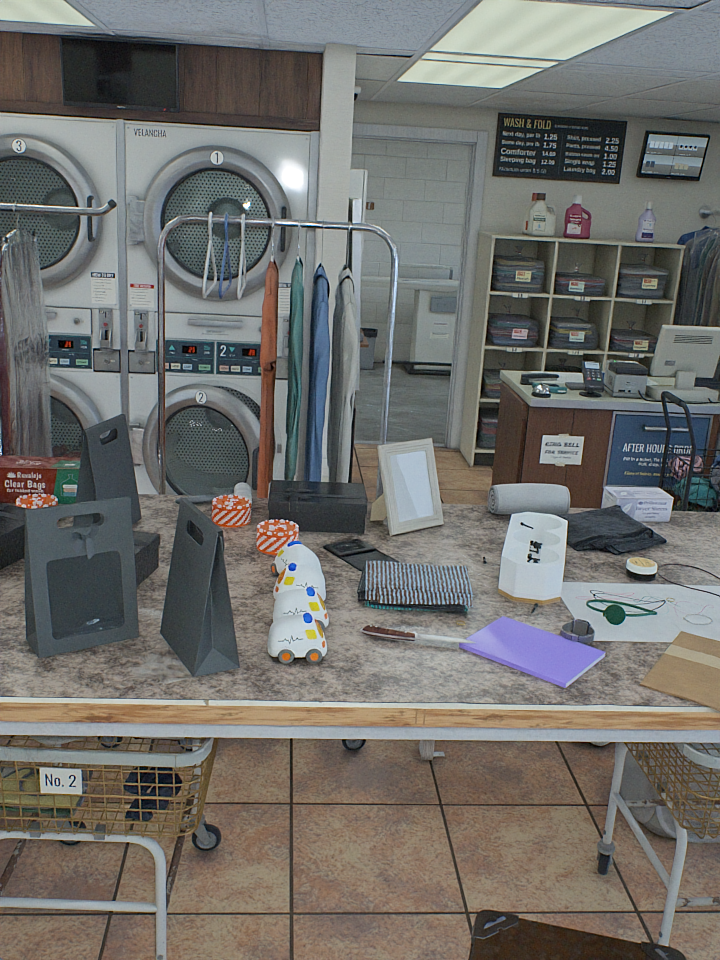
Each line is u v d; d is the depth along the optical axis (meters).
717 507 4.208
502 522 2.587
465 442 6.578
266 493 2.828
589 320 6.540
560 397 4.243
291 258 4.238
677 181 6.353
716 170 6.349
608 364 4.407
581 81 4.471
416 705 1.655
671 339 4.248
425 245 9.645
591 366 4.331
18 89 3.957
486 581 2.188
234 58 3.978
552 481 4.364
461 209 9.563
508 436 4.622
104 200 4.111
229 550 2.280
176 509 2.537
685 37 3.114
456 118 6.138
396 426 7.339
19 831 1.953
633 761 3.066
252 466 4.133
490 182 6.272
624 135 6.226
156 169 4.088
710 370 4.352
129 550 1.792
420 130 6.129
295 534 2.282
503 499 2.611
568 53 3.632
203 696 1.634
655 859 2.249
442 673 1.760
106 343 4.253
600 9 2.752
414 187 9.468
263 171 4.076
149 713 1.621
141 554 2.042
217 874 2.516
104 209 2.719
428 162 9.405
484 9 2.858
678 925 2.433
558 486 2.658
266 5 2.996
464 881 2.544
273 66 3.998
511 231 6.377
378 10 2.934
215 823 2.714
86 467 2.254
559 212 6.361
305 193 4.159
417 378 9.239
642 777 2.786
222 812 2.763
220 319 4.282
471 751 3.138
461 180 9.478
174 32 3.688
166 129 4.042
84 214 2.721
